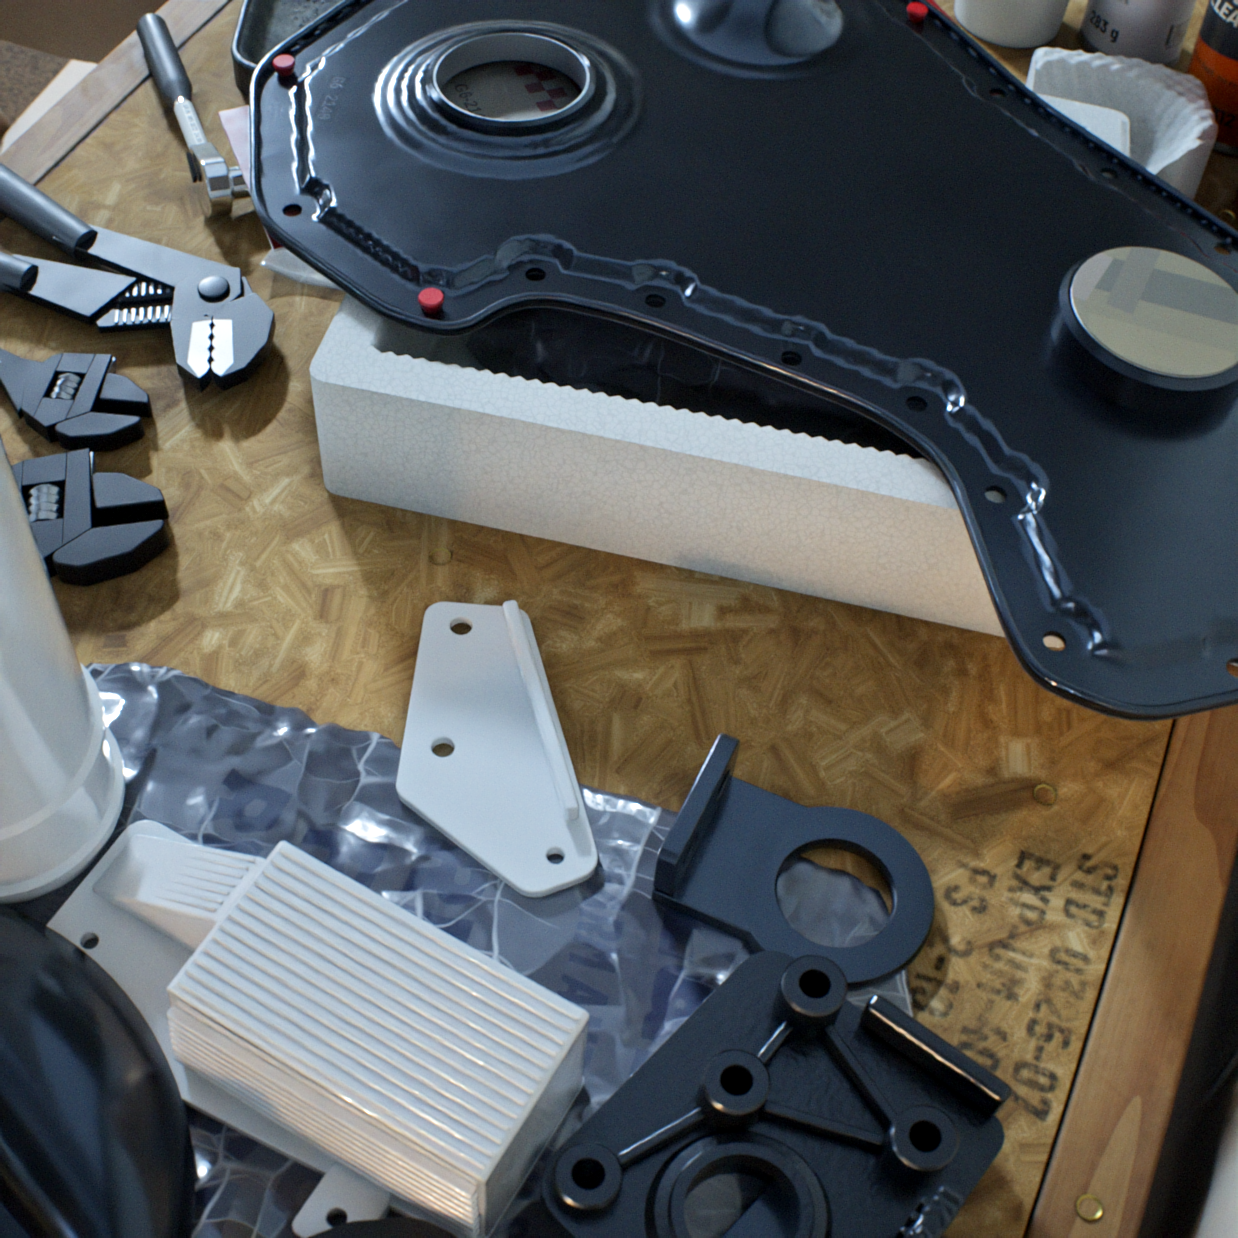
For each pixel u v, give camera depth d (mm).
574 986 588
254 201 728
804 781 641
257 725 655
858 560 672
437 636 677
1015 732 655
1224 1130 567
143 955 588
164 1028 571
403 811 632
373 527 719
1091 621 590
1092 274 671
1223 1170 548
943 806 634
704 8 805
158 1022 572
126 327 783
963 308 686
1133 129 861
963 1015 580
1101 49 940
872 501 642
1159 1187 630
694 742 652
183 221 847
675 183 734
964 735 654
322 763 645
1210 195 870
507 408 663
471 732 649
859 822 620
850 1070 544
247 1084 529
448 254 703
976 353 669
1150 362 640
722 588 699
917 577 670
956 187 736
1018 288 694
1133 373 640
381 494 722
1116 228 721
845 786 640
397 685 669
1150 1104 558
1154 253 681
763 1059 545
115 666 671
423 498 716
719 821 621
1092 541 609
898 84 784
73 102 915
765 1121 539
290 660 676
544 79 798
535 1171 546
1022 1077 565
